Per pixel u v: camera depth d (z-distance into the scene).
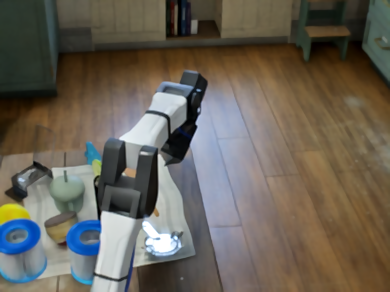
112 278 1.017
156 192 1.054
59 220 1.380
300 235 2.604
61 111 3.380
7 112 3.360
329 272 2.429
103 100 3.486
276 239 2.581
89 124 3.278
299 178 2.930
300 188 2.867
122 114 3.367
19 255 1.265
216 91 3.597
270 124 3.317
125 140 1.032
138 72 3.769
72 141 3.143
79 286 1.310
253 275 2.409
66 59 3.895
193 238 1.442
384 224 2.669
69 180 1.461
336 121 3.357
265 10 3.994
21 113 3.355
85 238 1.343
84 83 3.643
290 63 3.915
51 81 3.382
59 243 1.391
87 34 3.922
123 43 3.992
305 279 2.396
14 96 3.479
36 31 3.205
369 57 4.018
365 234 2.615
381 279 2.400
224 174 2.944
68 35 3.906
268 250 2.526
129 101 3.483
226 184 2.881
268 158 3.059
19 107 3.406
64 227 1.370
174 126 1.147
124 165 1.049
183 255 1.394
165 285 1.320
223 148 3.122
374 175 2.961
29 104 3.434
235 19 4.002
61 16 3.841
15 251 1.258
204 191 2.835
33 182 1.550
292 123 3.330
